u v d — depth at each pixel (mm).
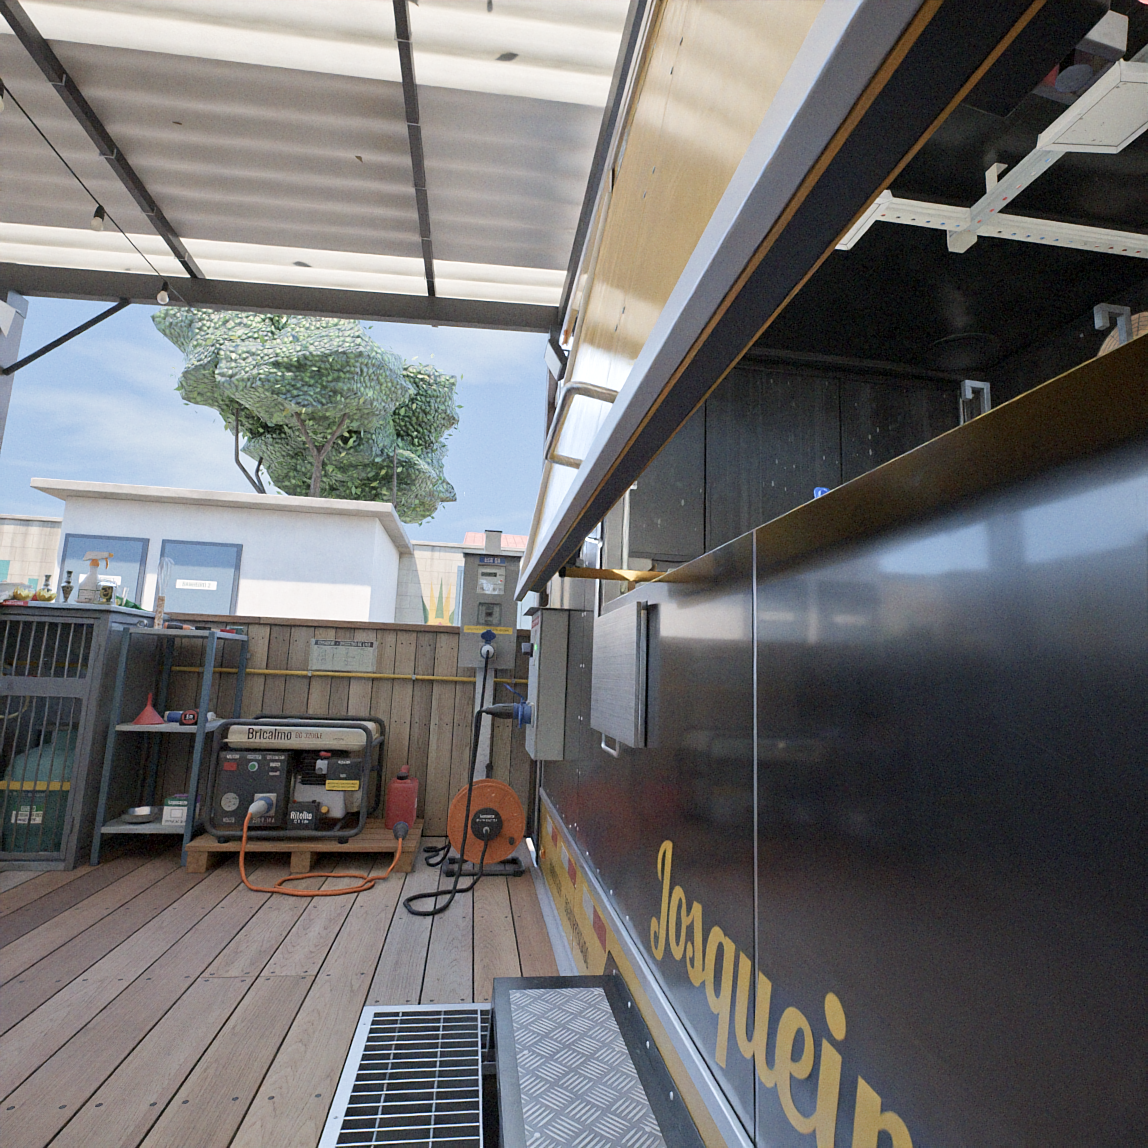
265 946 1855
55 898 2156
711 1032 810
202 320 11250
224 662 3111
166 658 3007
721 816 820
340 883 2414
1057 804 356
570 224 3087
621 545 1717
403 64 2201
